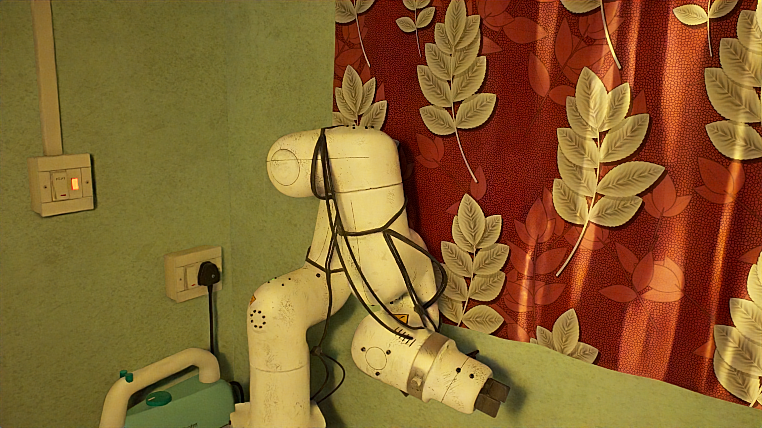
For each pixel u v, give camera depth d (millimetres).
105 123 1051
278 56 1144
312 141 724
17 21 921
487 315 837
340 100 928
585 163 724
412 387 708
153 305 1178
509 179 791
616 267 725
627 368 732
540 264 780
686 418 811
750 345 654
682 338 692
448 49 809
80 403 1088
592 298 748
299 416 838
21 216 965
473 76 790
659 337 707
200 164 1217
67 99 995
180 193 1190
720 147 638
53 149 976
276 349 803
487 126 797
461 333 998
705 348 677
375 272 700
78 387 1081
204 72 1193
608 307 734
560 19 722
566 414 911
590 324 750
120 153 1080
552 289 777
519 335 815
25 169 960
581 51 709
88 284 1068
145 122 1110
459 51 796
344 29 909
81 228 1044
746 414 767
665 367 711
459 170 825
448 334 1013
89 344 1086
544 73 740
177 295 1168
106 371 1119
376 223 698
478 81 788
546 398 926
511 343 947
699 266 667
